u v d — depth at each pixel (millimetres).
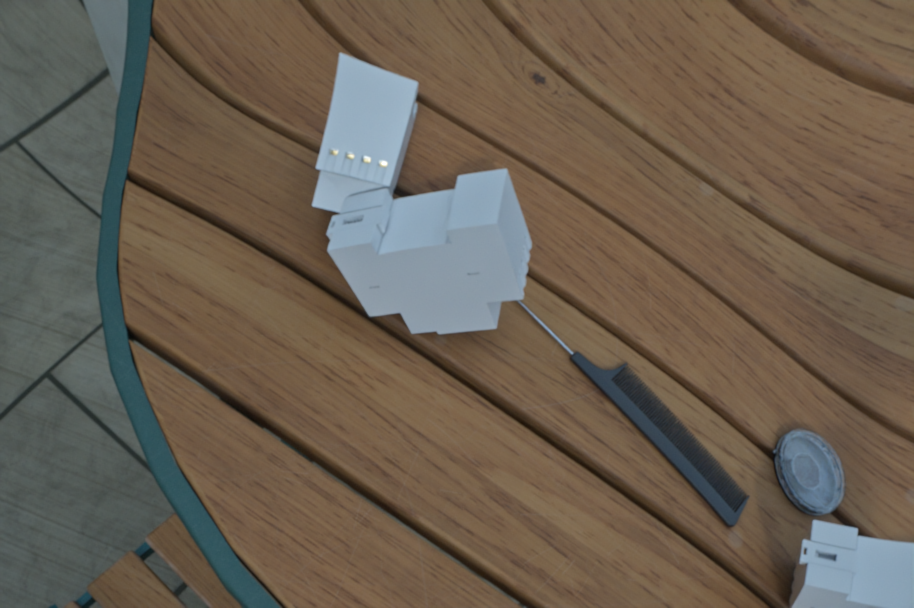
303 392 301
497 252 246
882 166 380
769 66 382
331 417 301
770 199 371
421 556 295
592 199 351
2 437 1000
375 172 262
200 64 329
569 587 302
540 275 335
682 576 312
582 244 341
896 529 340
